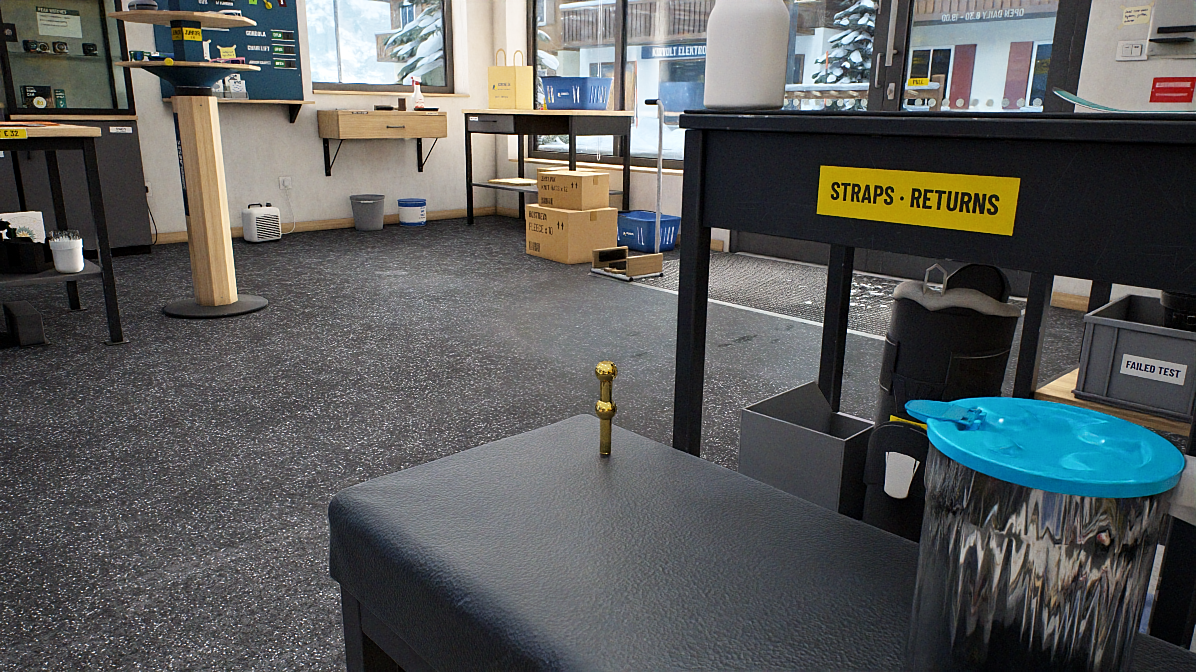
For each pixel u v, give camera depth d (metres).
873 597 0.638
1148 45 1.998
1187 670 0.562
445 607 0.664
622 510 0.772
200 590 1.520
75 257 2.978
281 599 1.495
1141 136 0.637
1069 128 0.673
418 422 2.348
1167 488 0.448
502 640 0.613
